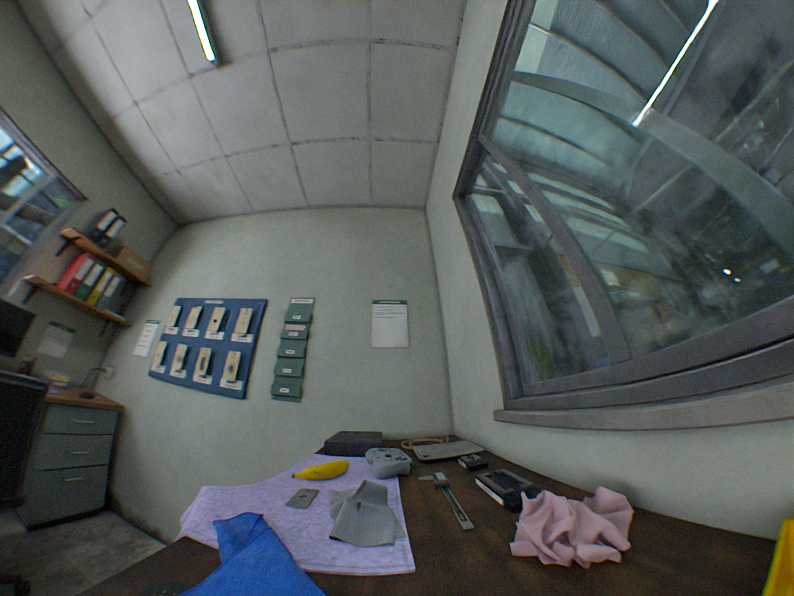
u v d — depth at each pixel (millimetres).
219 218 1455
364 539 155
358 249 1353
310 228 1429
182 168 928
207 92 580
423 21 495
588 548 71
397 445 694
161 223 1172
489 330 593
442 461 477
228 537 98
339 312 1104
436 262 1300
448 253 1033
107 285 623
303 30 472
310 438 762
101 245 547
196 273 1126
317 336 1020
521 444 371
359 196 1519
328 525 179
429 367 999
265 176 1218
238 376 830
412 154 1217
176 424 631
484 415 574
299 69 647
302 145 1070
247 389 822
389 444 712
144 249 1027
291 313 1045
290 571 80
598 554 62
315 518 190
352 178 1363
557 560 78
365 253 1339
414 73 742
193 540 79
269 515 171
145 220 989
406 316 1127
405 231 1488
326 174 1304
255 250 1280
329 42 553
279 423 771
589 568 61
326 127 990
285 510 193
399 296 1194
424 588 87
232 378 795
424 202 1606
